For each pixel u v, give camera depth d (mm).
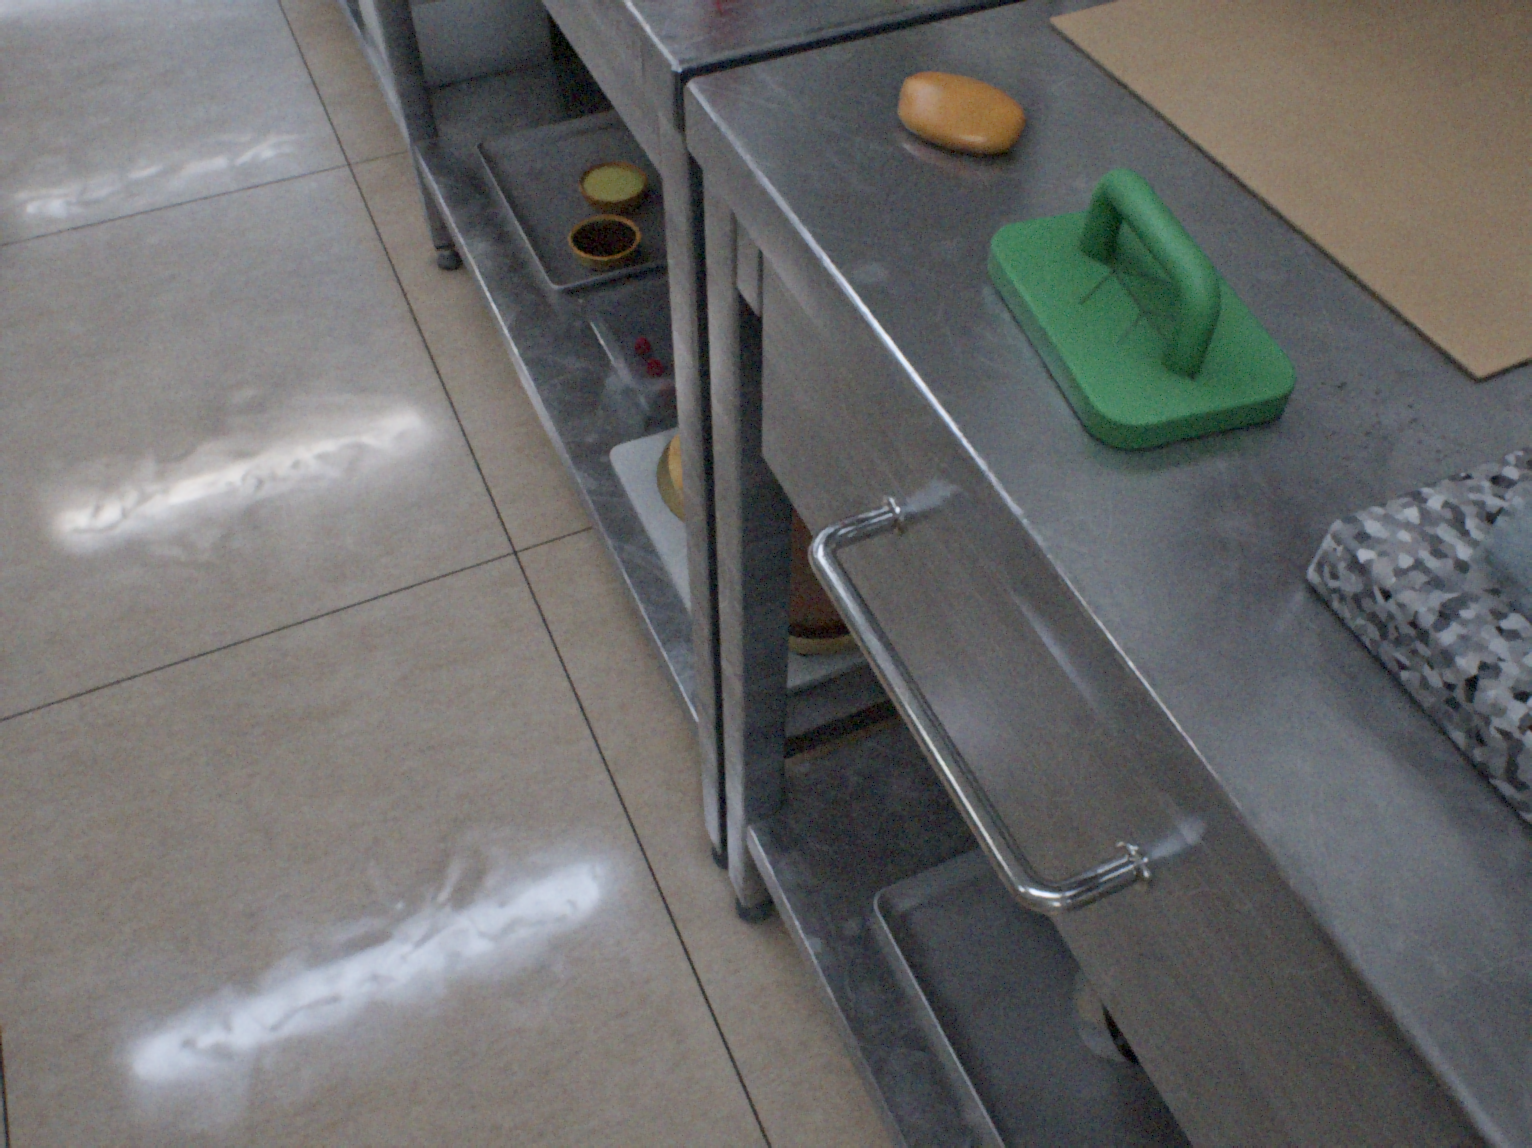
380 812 1359
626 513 1336
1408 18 643
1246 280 515
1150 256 501
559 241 1618
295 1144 1149
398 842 1337
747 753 1019
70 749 1403
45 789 1371
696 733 1192
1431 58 619
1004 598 480
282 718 1431
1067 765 476
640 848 1337
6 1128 1156
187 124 2170
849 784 1138
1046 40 631
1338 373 481
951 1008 1008
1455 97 597
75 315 1857
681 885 1311
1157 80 603
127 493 1640
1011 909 1061
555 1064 1196
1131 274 494
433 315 1866
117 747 1405
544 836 1343
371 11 1833
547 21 1850
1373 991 335
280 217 2010
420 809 1362
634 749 1411
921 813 1120
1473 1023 327
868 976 1028
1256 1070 419
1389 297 504
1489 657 362
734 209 597
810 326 575
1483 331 492
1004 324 496
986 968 1029
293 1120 1162
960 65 615
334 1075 1188
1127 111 592
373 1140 1152
